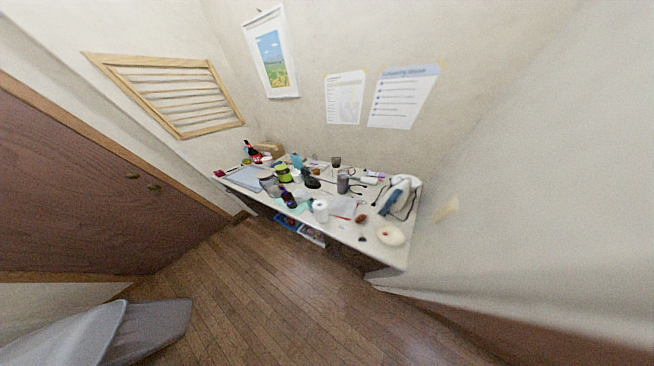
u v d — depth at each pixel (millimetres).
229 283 1117
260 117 1123
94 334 569
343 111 737
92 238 846
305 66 662
